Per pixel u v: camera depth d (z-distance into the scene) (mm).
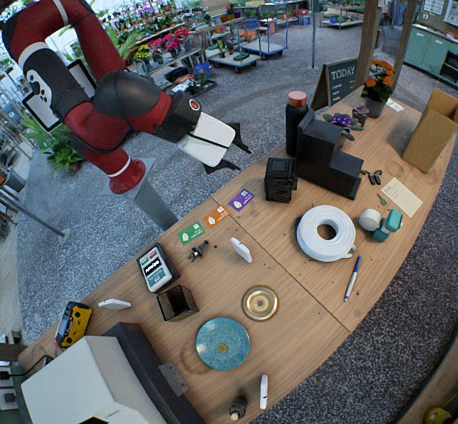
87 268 1766
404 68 2764
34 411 237
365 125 813
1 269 2035
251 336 490
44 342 547
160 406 339
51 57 286
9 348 507
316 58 3274
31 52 257
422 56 2388
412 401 689
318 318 478
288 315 500
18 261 2036
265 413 937
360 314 455
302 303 509
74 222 2149
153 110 311
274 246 614
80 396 269
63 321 491
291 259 582
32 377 290
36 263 1946
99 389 278
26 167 3531
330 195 665
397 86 2435
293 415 893
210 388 428
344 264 538
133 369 395
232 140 458
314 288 523
